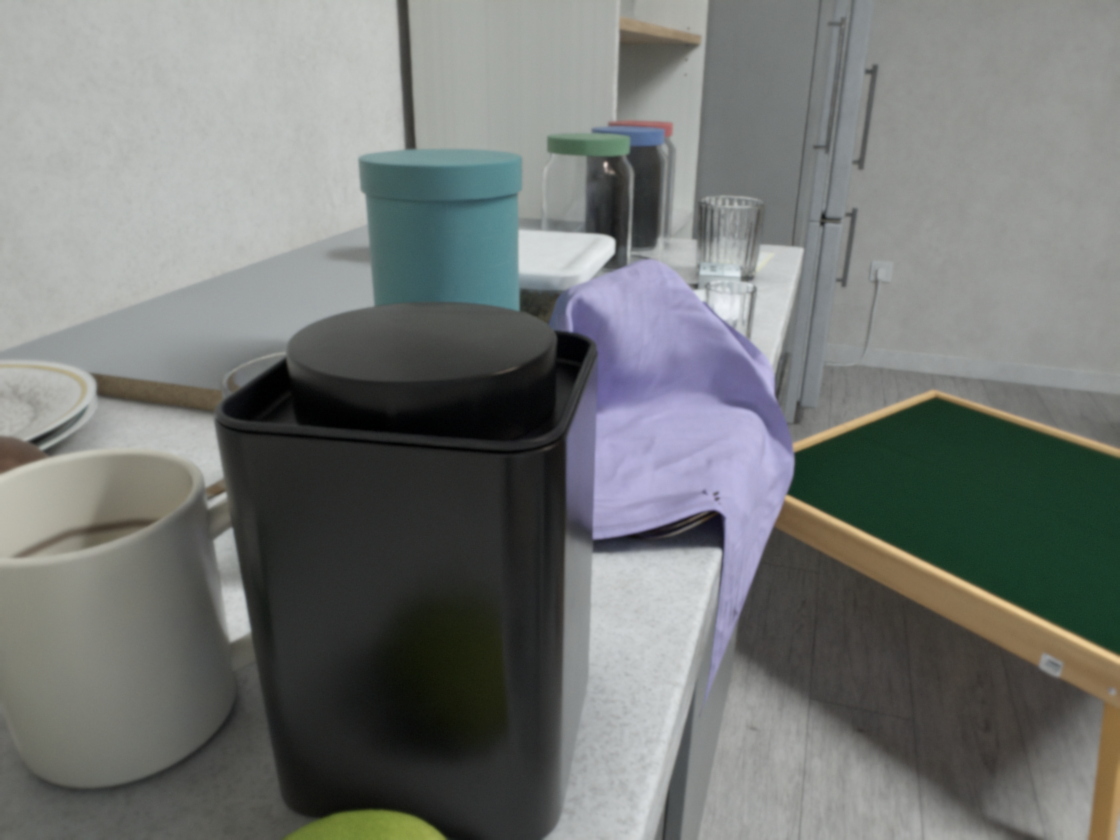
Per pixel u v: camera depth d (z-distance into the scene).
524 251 0.769
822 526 1.494
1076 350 3.142
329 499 0.220
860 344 3.392
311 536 0.226
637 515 0.437
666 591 0.397
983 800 1.378
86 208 0.757
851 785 1.408
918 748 1.486
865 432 1.865
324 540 0.225
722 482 0.497
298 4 1.005
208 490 0.480
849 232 3.090
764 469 0.577
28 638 0.251
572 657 0.271
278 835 0.267
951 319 3.244
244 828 0.270
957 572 1.346
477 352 0.237
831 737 1.511
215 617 0.297
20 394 0.570
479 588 0.223
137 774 0.282
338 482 0.217
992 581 1.323
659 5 1.810
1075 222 2.980
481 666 0.234
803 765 1.449
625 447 0.543
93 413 0.589
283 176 1.026
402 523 0.219
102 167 0.768
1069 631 1.204
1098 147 2.868
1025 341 3.188
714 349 0.595
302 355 0.233
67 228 0.741
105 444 0.541
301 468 0.217
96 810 0.275
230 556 0.420
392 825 0.210
